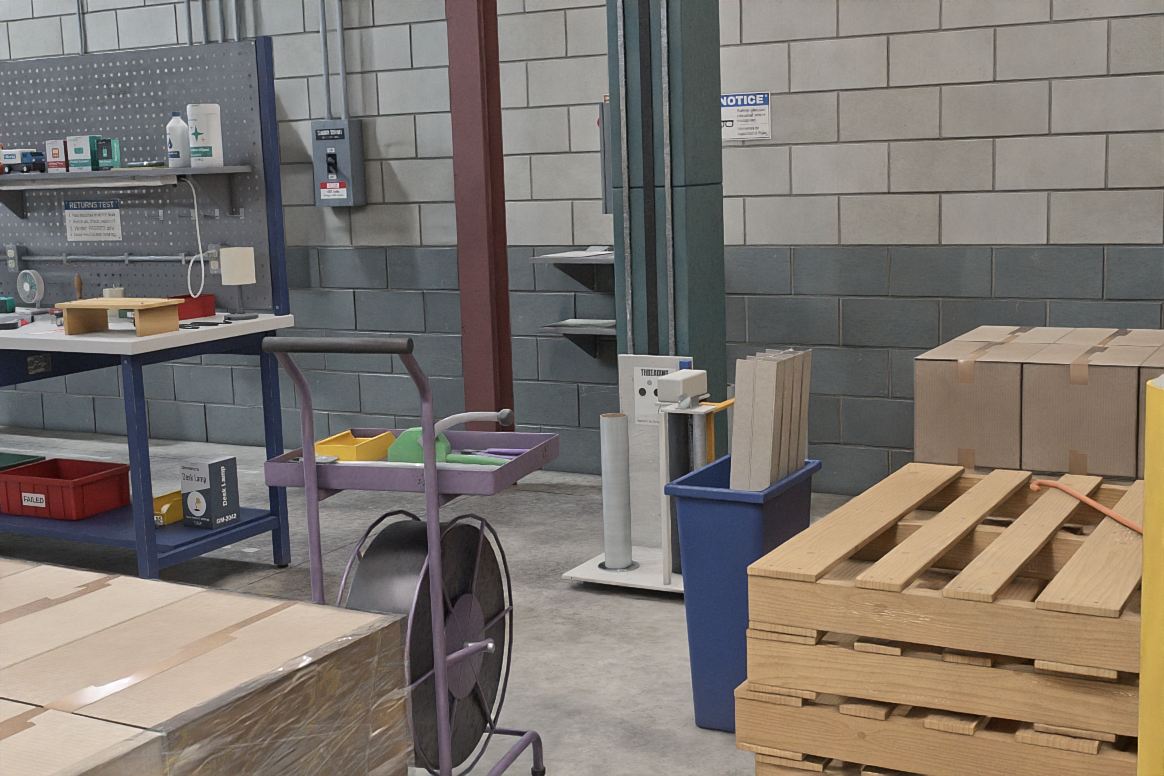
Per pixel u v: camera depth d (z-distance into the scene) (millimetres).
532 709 3805
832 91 5807
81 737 1695
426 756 2947
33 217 5615
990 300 5628
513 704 3845
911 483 3448
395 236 6920
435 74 6677
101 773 1624
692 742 3555
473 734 3174
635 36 4907
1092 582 2628
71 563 5395
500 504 6082
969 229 5625
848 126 5792
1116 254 5380
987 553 2838
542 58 6404
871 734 2736
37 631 2097
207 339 4767
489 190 6262
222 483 5024
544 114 6438
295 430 7394
